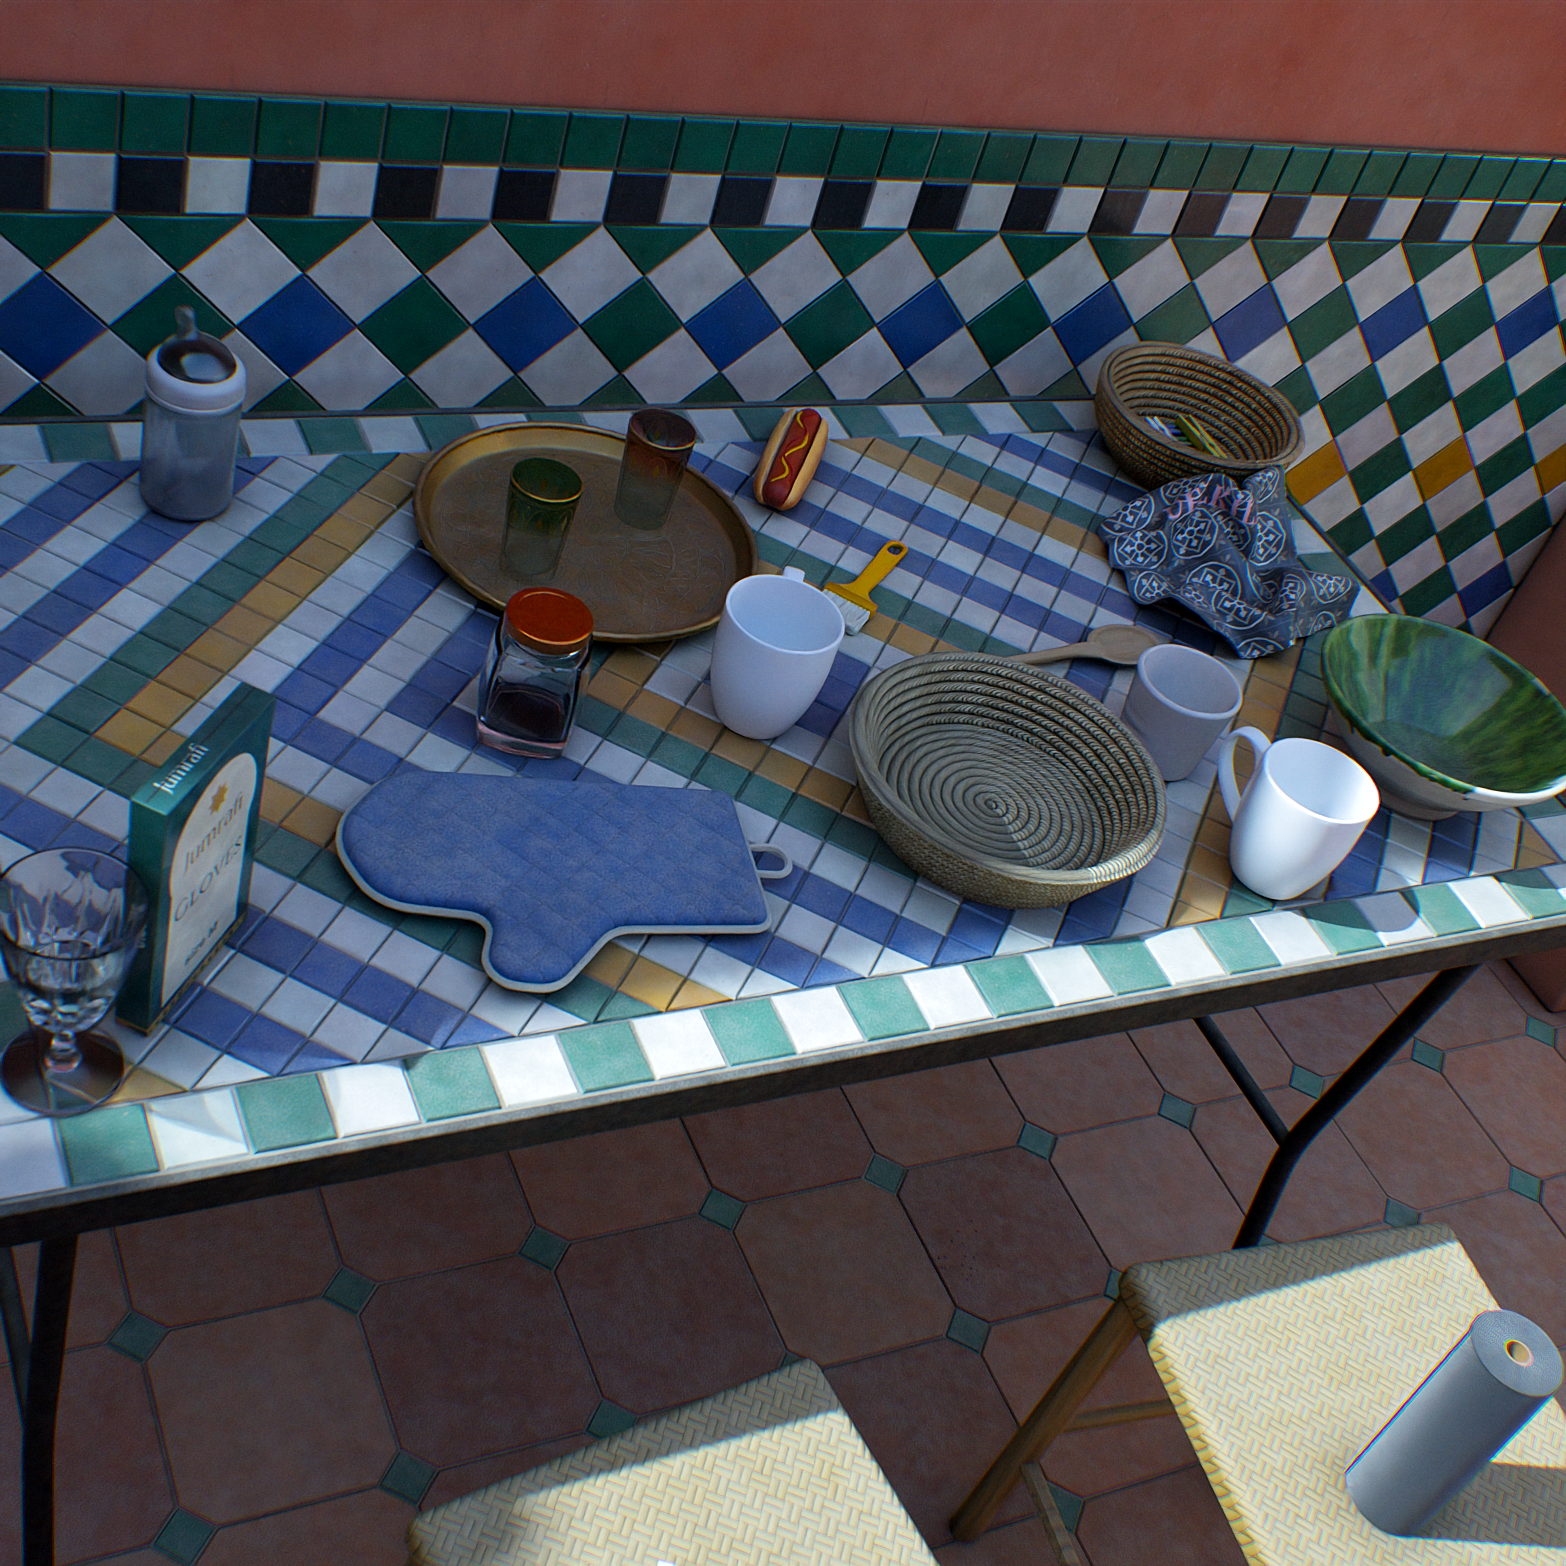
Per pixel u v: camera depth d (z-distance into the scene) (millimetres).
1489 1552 1537
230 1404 1844
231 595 1494
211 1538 1753
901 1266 2139
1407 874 1602
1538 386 2393
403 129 1592
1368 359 2240
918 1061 1356
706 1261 2083
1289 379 2210
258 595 1502
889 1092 2310
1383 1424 1517
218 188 1565
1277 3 1852
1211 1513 2017
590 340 1807
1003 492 1864
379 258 1663
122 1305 1888
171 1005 1208
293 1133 1169
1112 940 1462
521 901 1314
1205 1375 1590
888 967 1385
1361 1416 1598
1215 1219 2293
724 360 1882
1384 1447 1505
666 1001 1313
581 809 1390
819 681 1485
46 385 1628
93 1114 1146
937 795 1512
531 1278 2018
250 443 1633
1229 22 1846
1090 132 1872
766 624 1536
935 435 1909
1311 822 1464
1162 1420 2081
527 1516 1368
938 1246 2170
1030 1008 1391
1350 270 2128
